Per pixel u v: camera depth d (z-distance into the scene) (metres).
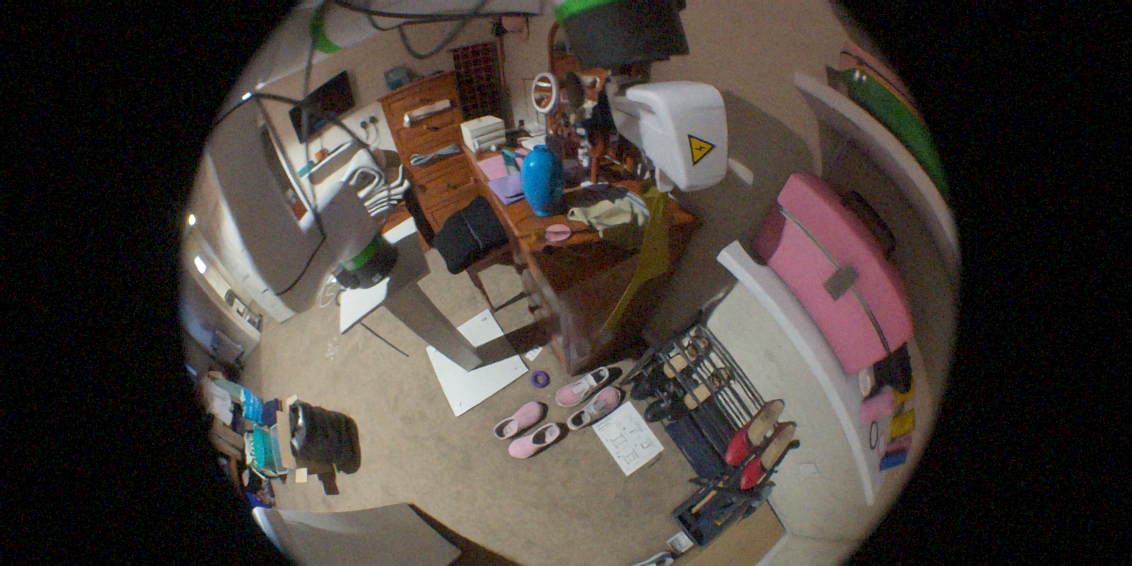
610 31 0.087
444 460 0.762
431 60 0.865
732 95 0.287
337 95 0.573
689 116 0.099
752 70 0.207
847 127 0.064
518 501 0.675
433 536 0.442
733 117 0.320
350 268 0.372
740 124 0.316
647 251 0.311
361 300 0.404
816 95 0.064
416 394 0.949
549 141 0.522
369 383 0.947
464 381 1.002
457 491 0.673
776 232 0.220
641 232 0.475
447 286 1.369
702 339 0.689
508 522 0.603
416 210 1.523
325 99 0.519
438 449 0.791
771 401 0.486
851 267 0.118
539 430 0.839
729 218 0.471
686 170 0.123
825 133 0.156
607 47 0.099
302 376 0.857
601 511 0.645
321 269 0.245
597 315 0.628
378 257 0.418
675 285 0.781
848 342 0.134
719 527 0.463
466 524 0.568
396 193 1.109
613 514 0.632
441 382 0.990
